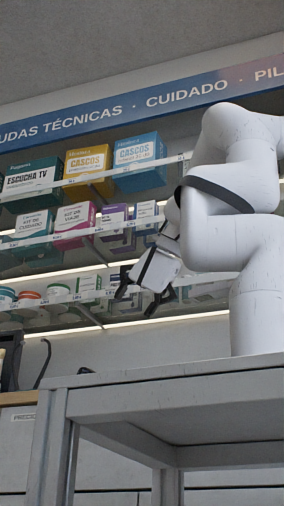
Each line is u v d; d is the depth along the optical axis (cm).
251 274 89.3
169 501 97.2
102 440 83.4
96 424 80.2
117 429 85.1
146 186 220.9
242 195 98.7
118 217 209.3
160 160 206.9
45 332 213.4
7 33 262.3
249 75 210.0
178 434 94.8
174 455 100.7
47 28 259.3
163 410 69.3
